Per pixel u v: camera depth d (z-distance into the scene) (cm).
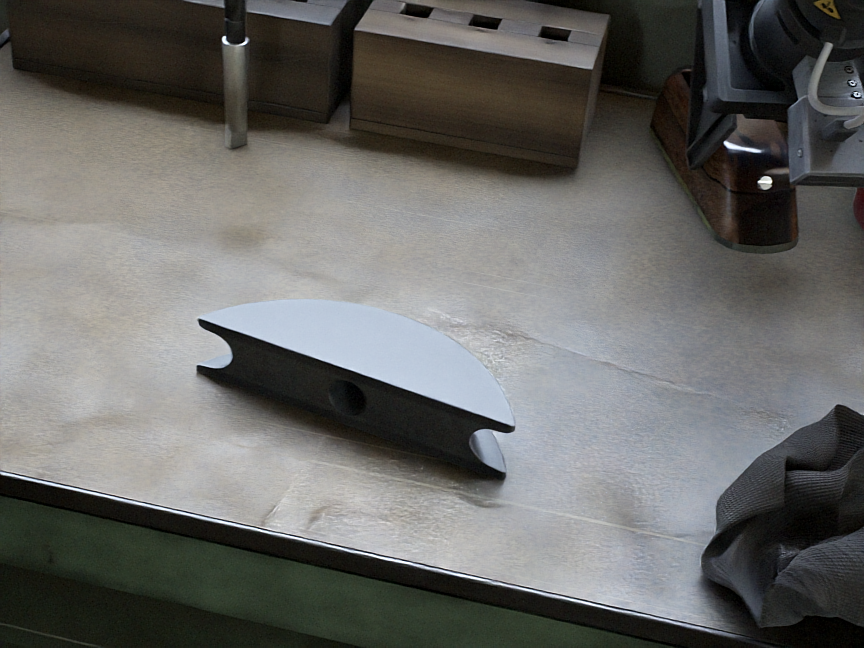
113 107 93.1
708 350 76.2
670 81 91.4
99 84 95.5
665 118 92.4
